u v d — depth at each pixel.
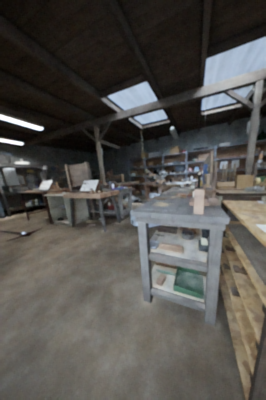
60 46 1.418
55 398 0.572
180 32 1.368
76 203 2.869
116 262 1.484
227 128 4.398
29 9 1.090
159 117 3.618
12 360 0.703
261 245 0.667
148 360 0.675
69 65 1.669
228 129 4.389
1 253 1.814
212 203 0.878
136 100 2.661
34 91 1.974
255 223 0.537
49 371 0.655
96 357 0.697
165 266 1.197
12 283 1.252
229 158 4.200
